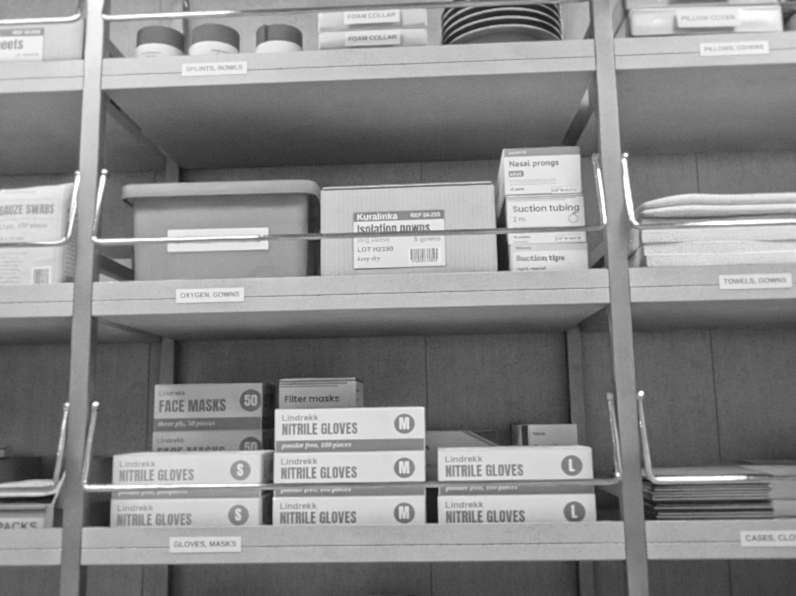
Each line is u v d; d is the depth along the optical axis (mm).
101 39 1325
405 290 1235
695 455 1606
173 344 1657
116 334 1527
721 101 1413
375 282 1239
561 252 1265
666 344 1643
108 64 1320
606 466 1611
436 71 1289
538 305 1228
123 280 1420
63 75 1321
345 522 1222
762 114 1479
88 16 1333
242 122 1472
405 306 1231
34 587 1630
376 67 1295
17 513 1242
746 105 1434
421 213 1289
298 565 1611
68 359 1702
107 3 1323
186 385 1444
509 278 1230
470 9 1362
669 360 1638
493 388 1647
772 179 1687
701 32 1318
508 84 1324
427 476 1458
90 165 1291
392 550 1174
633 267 1326
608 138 1255
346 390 1410
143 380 1686
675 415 1620
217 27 1372
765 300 1218
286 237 1232
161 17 1303
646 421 1621
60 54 1369
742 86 1349
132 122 1605
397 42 1326
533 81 1314
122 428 1673
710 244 1263
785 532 1150
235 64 1307
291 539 1184
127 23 1819
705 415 1617
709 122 1515
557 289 1224
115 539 1197
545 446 1313
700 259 1258
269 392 1493
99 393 1687
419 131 1535
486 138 1580
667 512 1210
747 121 1513
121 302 1255
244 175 1747
